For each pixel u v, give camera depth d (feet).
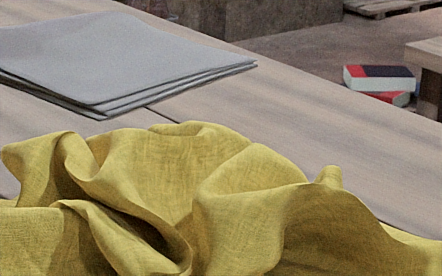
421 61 7.283
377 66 10.452
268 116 2.231
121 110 2.196
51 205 1.525
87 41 2.588
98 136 1.764
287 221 1.532
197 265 1.518
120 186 1.494
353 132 2.165
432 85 7.374
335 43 12.264
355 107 2.312
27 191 1.593
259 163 1.591
